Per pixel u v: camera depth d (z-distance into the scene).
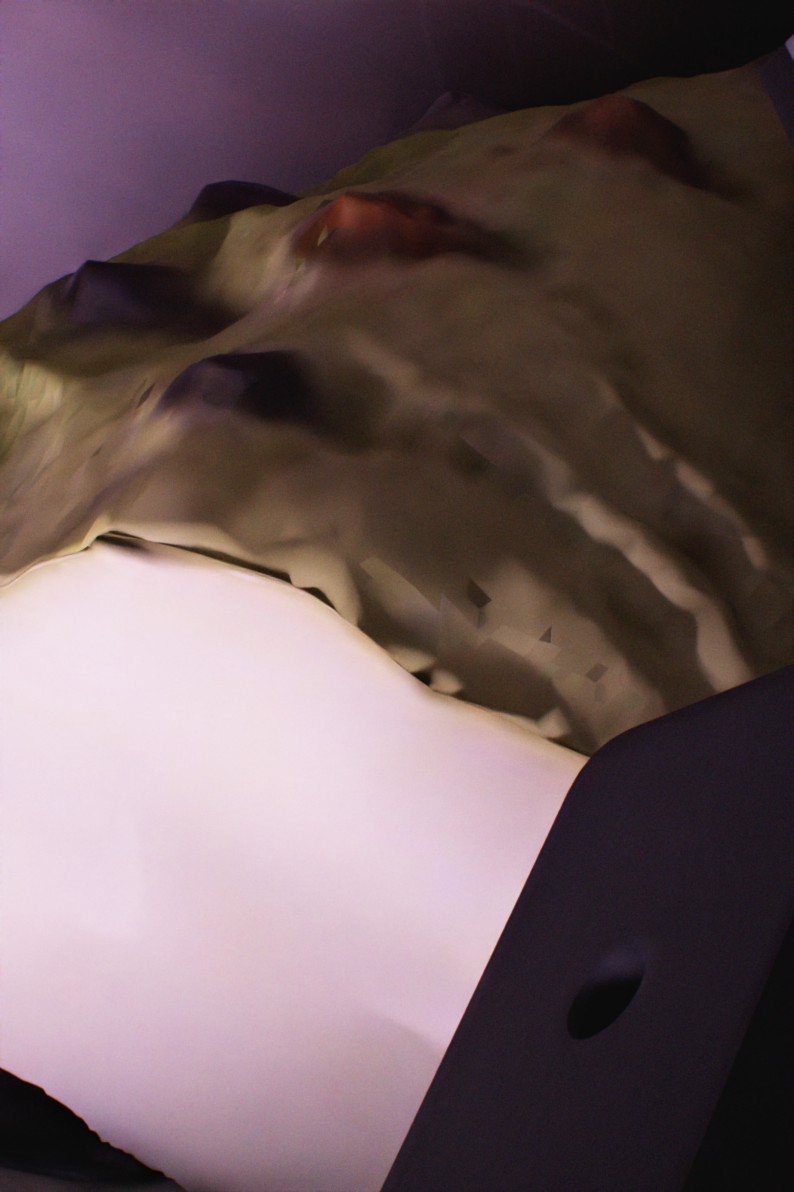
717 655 0.115
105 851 0.127
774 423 0.123
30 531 0.120
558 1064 0.067
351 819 0.120
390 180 0.135
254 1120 0.135
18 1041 0.138
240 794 0.121
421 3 0.164
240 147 0.170
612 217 0.128
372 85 0.167
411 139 0.140
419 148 0.139
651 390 0.122
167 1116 0.137
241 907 0.126
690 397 0.123
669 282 0.126
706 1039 0.062
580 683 0.115
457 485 0.117
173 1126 0.138
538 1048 0.068
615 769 0.075
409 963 0.124
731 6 0.162
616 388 0.121
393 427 0.119
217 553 0.114
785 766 0.068
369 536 0.114
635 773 0.074
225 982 0.129
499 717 0.114
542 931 0.072
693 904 0.067
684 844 0.069
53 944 0.132
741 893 0.065
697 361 0.123
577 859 0.073
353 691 0.116
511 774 0.116
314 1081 0.131
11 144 0.172
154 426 0.120
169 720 0.120
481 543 0.116
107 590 0.117
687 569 0.117
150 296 0.131
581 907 0.071
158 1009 0.132
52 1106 0.141
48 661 0.120
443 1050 0.127
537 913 0.073
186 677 0.118
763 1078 0.061
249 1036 0.131
